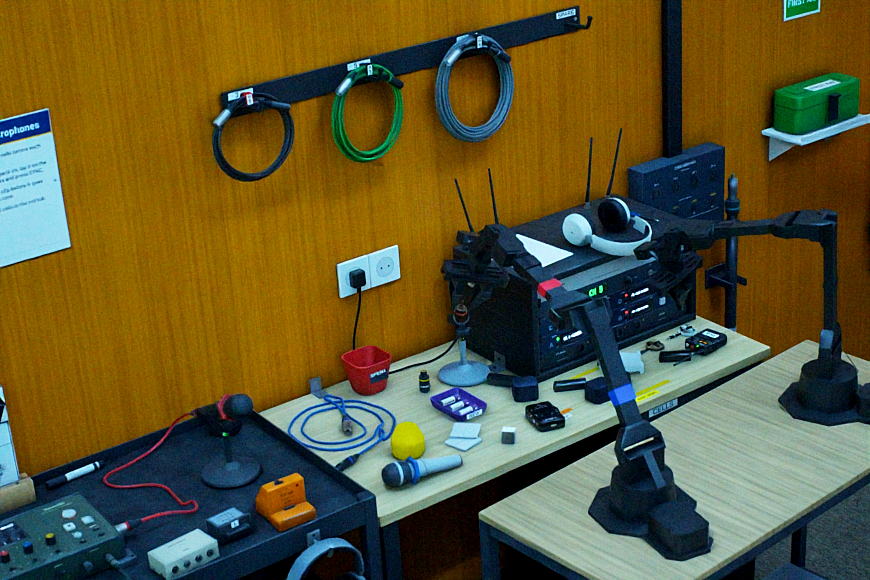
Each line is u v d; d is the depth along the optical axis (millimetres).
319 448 3392
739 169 4331
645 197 4051
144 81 3173
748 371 3629
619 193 4078
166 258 3327
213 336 3457
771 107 4336
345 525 3020
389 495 3202
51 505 3002
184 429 3380
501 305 3635
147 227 3277
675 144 4112
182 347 3417
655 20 3973
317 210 3524
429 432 3438
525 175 3864
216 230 3381
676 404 3601
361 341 3711
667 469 3087
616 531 3028
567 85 3860
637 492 3024
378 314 3717
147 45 3153
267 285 3503
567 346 3656
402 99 3541
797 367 3631
